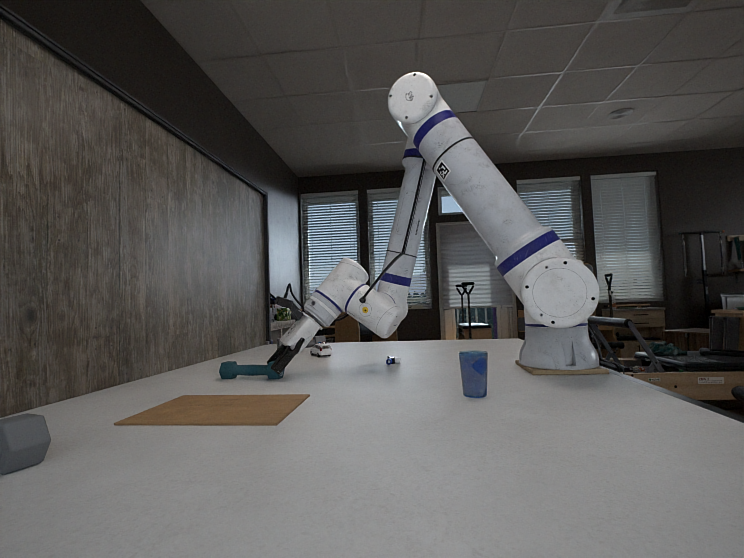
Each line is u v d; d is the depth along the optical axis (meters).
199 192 1.529
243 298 1.870
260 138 4.426
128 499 0.421
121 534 0.355
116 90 1.095
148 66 2.505
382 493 0.415
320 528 0.354
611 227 5.493
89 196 1.014
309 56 3.072
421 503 0.391
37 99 0.884
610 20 2.780
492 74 3.397
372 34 2.845
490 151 5.178
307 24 2.722
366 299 1.091
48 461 0.538
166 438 0.618
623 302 5.373
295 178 5.783
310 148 4.860
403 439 0.576
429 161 1.052
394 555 0.312
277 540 0.338
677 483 0.414
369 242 5.873
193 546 0.333
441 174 1.030
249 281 1.943
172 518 0.380
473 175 0.972
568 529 0.339
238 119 3.851
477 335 4.845
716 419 0.617
